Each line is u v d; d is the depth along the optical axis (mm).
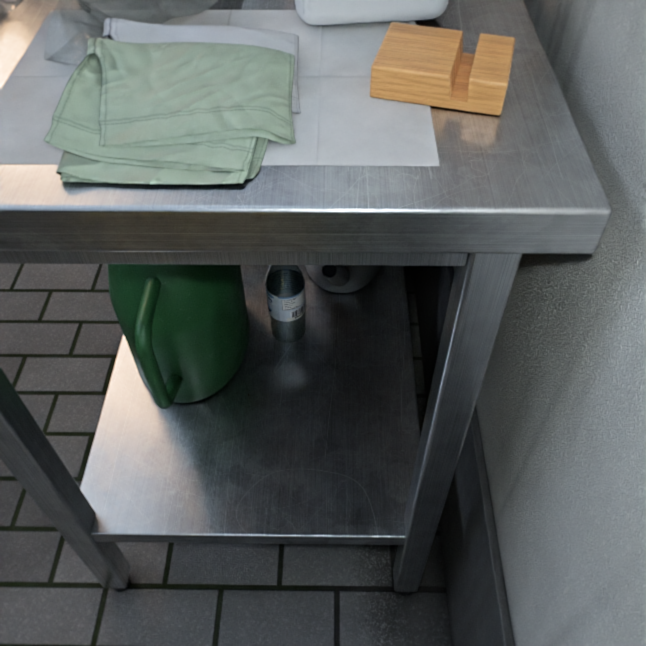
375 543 935
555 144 457
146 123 448
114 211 416
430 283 1316
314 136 465
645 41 434
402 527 927
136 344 819
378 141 460
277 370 1109
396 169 439
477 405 934
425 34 508
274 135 452
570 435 567
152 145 442
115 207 416
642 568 434
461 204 415
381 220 419
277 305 1067
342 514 940
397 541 928
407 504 894
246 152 439
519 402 723
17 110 489
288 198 420
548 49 632
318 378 1097
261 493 962
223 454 1005
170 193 424
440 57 485
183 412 1055
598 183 428
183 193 424
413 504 829
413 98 487
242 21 582
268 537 923
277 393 1078
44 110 489
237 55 483
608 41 493
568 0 579
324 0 546
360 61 534
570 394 568
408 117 480
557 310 602
